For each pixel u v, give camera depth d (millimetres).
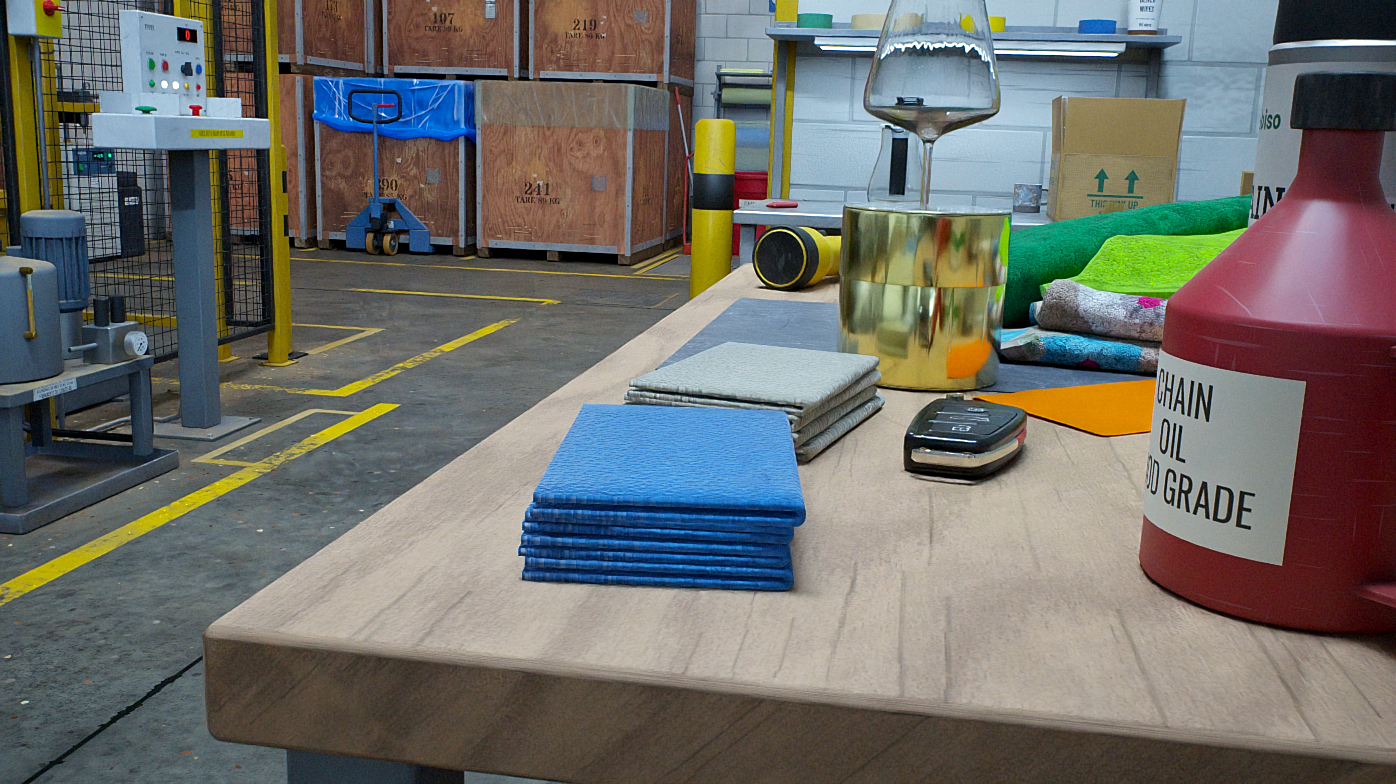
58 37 3618
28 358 3119
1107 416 551
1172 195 3236
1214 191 3901
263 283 5168
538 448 465
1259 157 427
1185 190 3915
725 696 272
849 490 423
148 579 2751
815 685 271
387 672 285
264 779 1933
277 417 4293
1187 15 3820
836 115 4055
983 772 265
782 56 3999
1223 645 301
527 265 9349
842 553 358
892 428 517
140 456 3657
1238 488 312
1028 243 779
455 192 9696
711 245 4236
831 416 488
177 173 3898
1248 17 3792
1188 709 266
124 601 2622
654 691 274
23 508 3198
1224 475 315
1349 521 302
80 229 3396
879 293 592
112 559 2867
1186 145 3889
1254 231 325
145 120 3577
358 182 9813
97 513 3194
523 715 281
